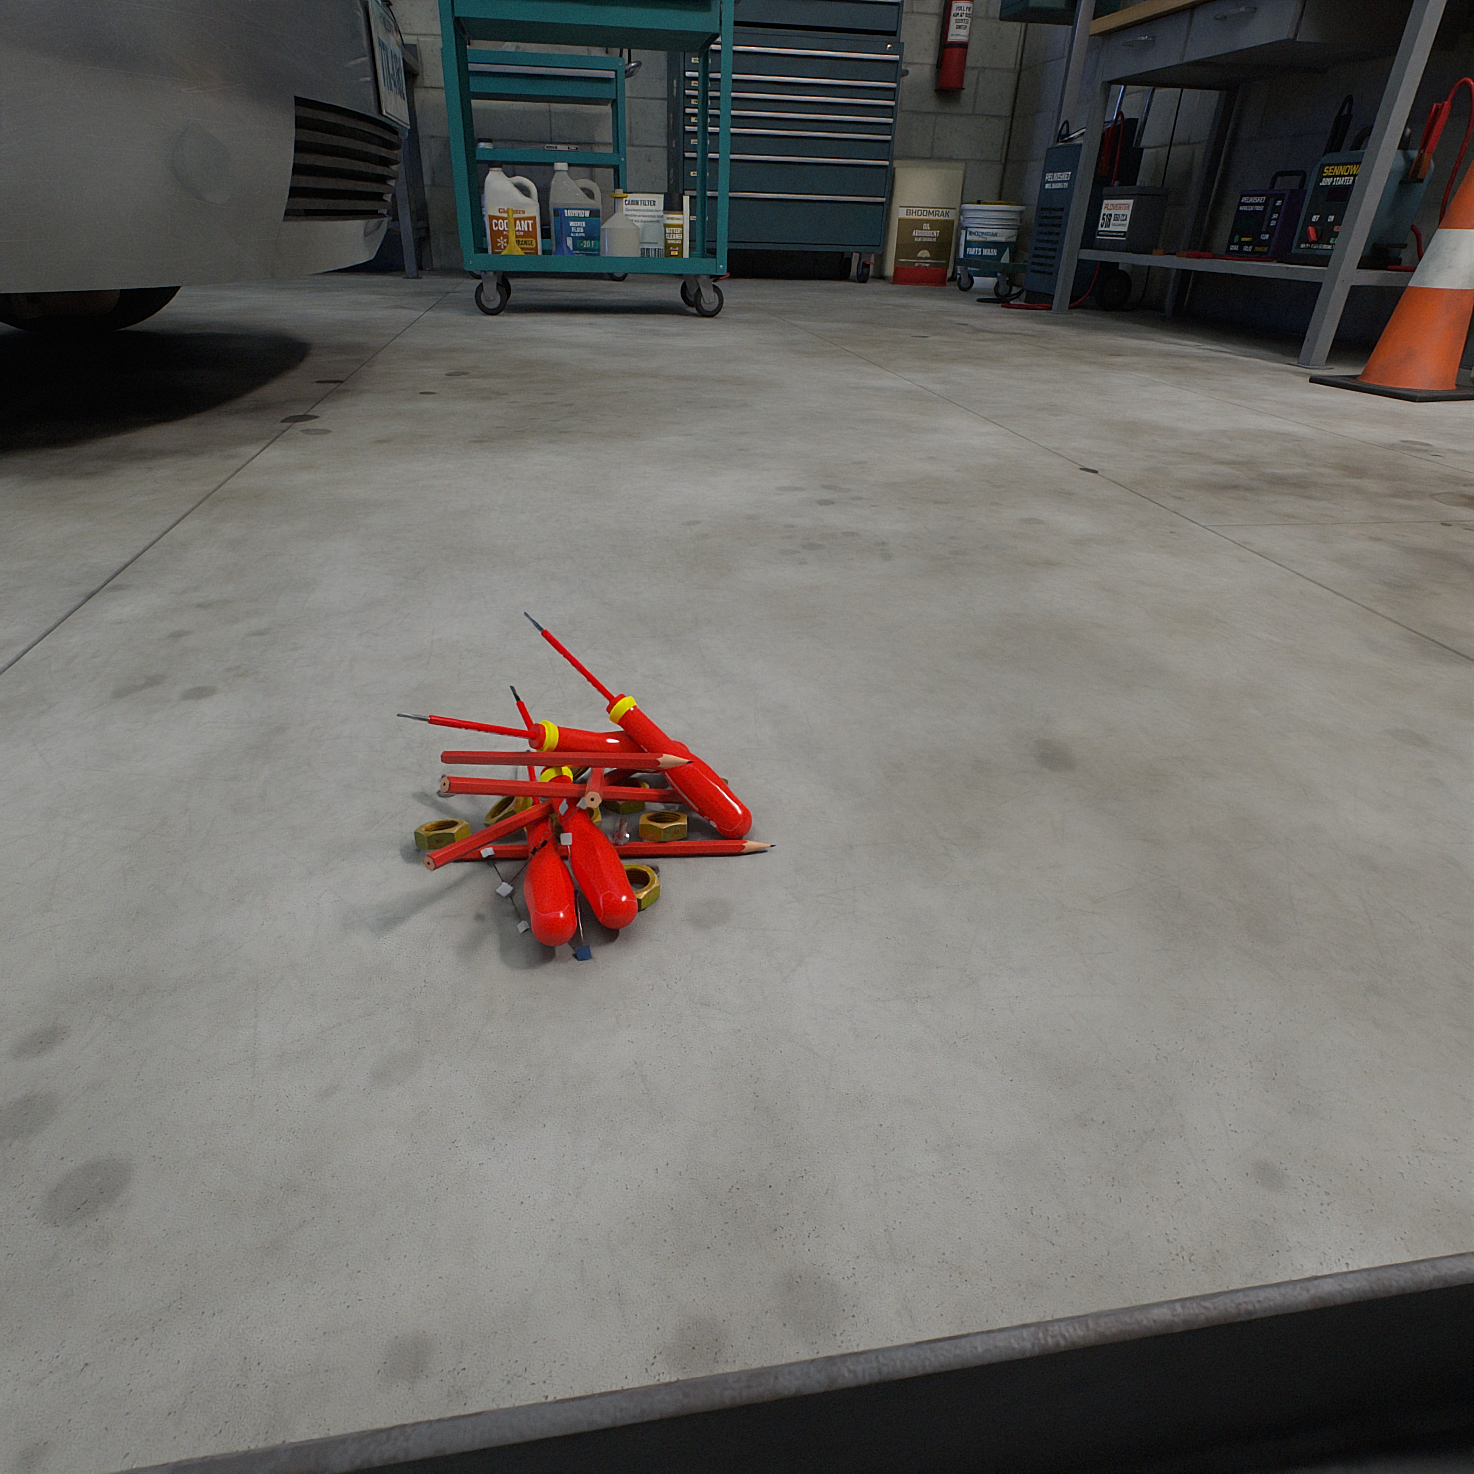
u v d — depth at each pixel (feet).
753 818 1.741
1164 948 1.460
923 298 13.143
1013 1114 1.181
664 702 2.135
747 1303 0.965
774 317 10.051
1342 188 7.967
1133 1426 0.447
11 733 1.932
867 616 2.624
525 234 9.890
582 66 12.825
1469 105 8.183
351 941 1.420
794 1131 1.151
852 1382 0.381
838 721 2.080
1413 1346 0.452
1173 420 5.447
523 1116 1.157
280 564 2.868
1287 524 3.601
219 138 3.525
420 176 14.919
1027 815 1.775
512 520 3.322
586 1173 1.091
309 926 1.446
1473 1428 0.490
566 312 9.935
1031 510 3.638
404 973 1.365
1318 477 4.298
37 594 2.604
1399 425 5.544
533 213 9.817
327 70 4.008
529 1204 1.055
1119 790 1.863
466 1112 1.159
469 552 3.008
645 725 1.684
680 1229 1.034
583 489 3.708
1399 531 3.556
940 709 2.145
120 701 2.067
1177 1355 0.415
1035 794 1.841
